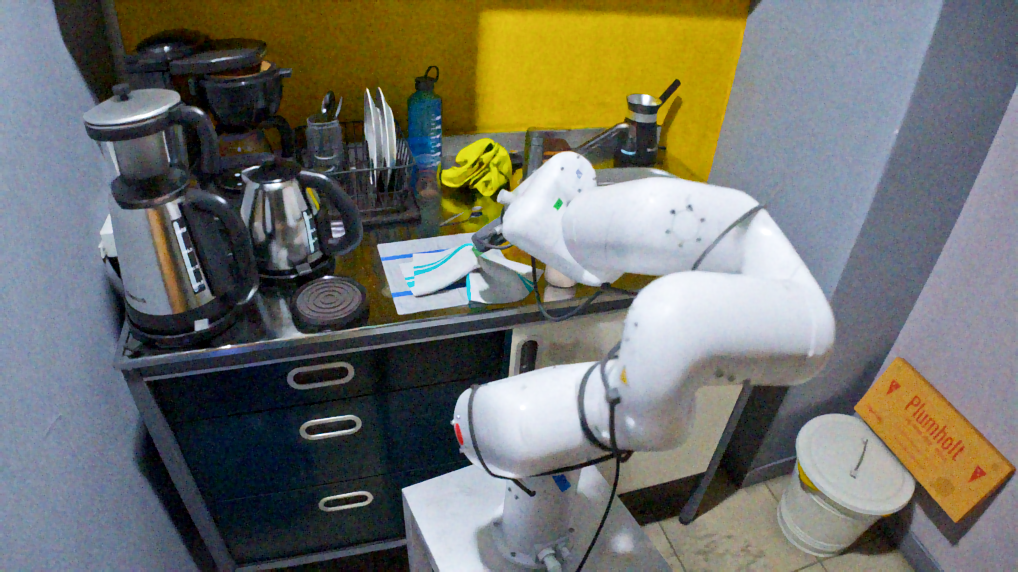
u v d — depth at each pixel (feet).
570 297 3.361
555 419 1.773
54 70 2.777
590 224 1.810
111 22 3.577
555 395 1.809
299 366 3.234
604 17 4.592
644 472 4.740
